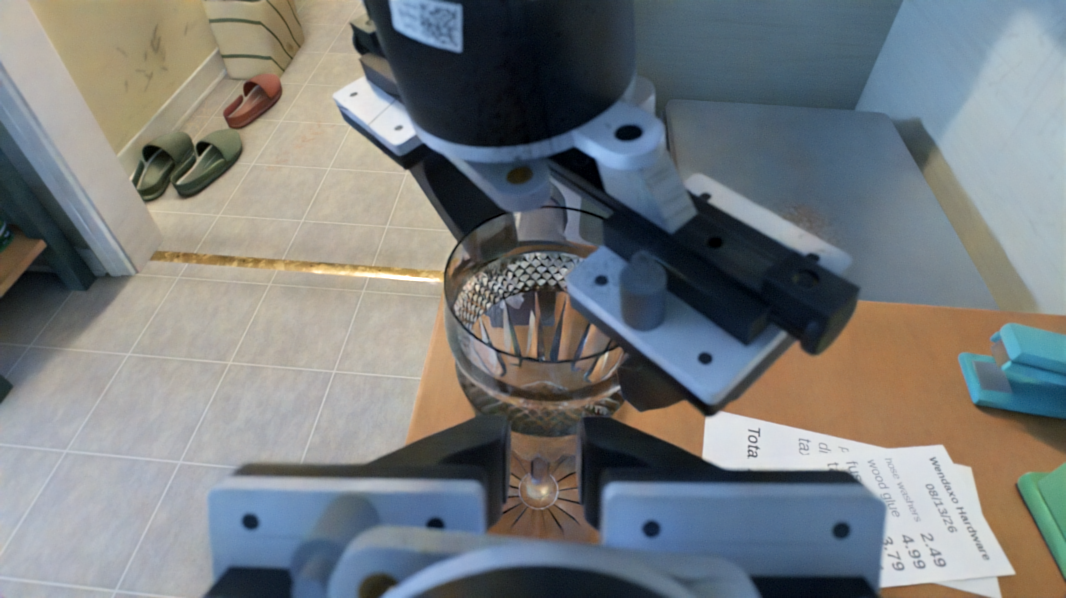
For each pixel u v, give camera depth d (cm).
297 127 188.4
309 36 230.3
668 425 35.7
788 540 9.2
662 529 9.2
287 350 130.6
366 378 126.1
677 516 9.2
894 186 68.6
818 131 75.9
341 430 117.8
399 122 18.5
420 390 37.1
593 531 31.4
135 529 104.1
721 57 94.4
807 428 35.7
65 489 108.7
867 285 58.0
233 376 125.9
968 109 70.0
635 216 13.3
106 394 122.3
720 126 76.3
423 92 12.3
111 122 161.3
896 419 36.2
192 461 112.9
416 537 7.7
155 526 104.6
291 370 127.1
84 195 127.9
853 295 10.5
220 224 157.6
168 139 169.8
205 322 135.4
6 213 134.0
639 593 6.3
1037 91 59.6
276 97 197.0
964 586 29.7
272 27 198.1
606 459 14.1
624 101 13.0
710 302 11.9
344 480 9.6
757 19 89.6
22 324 134.2
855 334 40.5
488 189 13.6
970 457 34.5
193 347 130.7
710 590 7.2
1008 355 35.0
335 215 160.6
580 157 14.7
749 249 12.1
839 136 75.2
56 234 131.0
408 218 160.2
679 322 12.4
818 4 87.2
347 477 9.7
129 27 165.0
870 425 35.9
